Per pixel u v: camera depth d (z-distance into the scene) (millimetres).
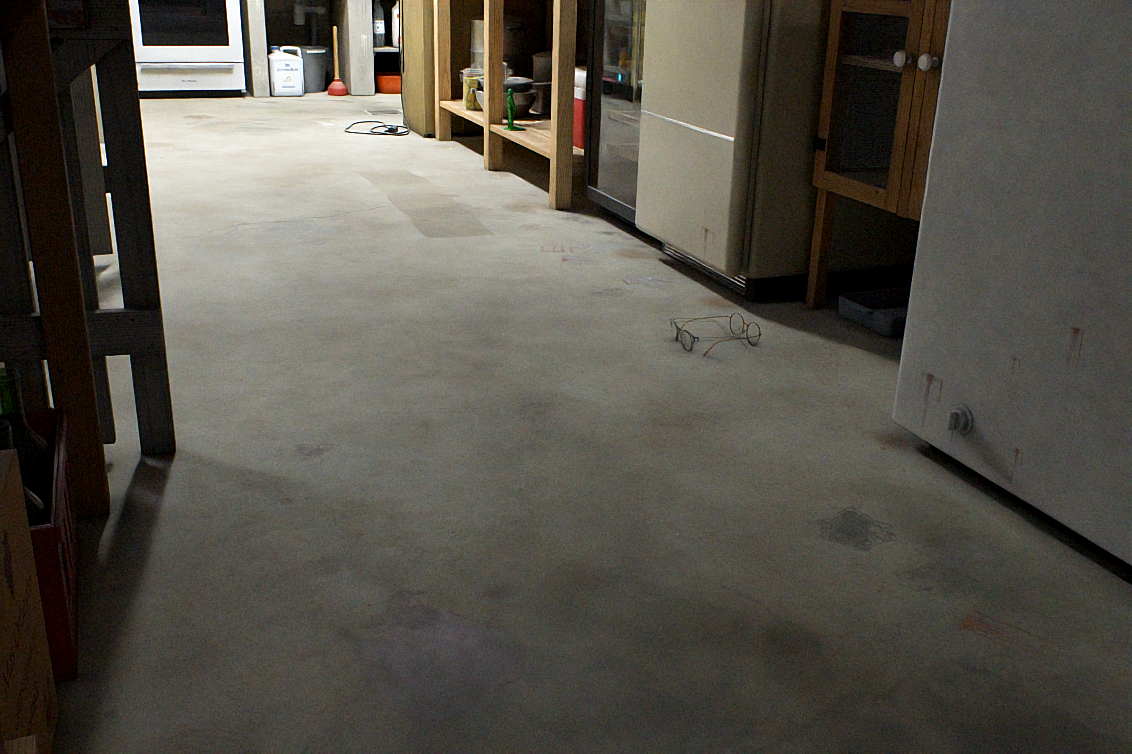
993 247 1684
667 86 2871
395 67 7112
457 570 1510
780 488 1775
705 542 1602
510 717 1220
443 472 1795
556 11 3504
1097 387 1525
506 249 3183
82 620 1373
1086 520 1568
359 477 1769
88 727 1185
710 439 1950
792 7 2500
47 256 1478
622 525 1644
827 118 2534
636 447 1909
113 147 1650
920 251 1843
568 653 1336
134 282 1726
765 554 1575
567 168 3667
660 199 2978
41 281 1486
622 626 1394
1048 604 1471
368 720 1209
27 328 1686
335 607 1416
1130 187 1441
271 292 2716
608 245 3259
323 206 3654
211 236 3229
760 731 1210
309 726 1197
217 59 6133
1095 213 1498
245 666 1294
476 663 1311
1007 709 1258
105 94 1623
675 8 2786
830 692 1279
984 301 1714
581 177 4273
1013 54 1606
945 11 2138
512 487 1751
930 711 1251
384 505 1682
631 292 2805
